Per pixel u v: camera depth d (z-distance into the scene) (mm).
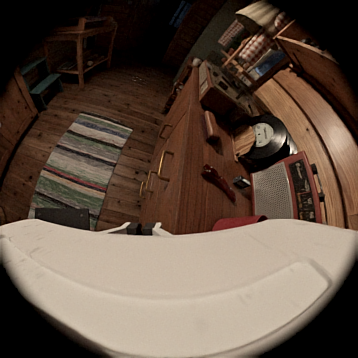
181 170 238
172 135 459
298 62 225
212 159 289
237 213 274
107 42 1186
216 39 811
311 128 268
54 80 533
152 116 1195
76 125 776
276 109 437
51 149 625
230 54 779
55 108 688
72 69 683
